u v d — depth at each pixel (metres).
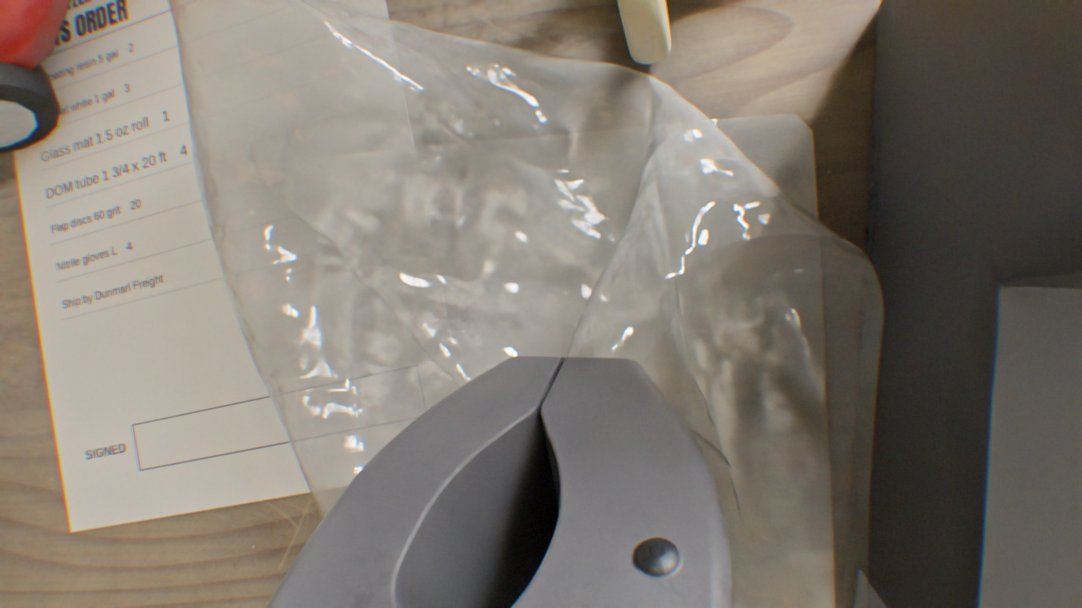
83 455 0.318
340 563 0.093
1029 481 0.135
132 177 0.316
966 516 0.144
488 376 0.139
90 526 0.316
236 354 0.302
